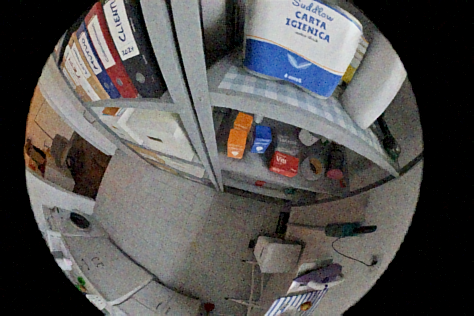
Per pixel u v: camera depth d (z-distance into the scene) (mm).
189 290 724
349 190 411
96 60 124
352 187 431
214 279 822
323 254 415
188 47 112
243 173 497
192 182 1332
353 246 229
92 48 84
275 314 143
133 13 57
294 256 595
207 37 358
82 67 128
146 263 848
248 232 1076
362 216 273
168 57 128
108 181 1310
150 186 1305
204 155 436
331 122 153
